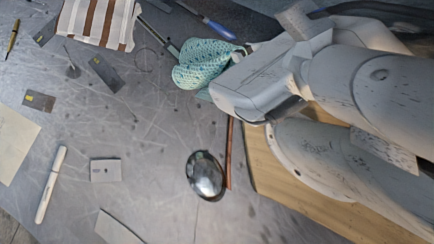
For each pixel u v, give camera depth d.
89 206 0.557
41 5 0.756
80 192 0.567
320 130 0.495
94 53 0.693
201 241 0.541
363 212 0.563
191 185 0.564
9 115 0.632
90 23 0.716
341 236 0.560
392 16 0.574
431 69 0.228
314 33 0.263
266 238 0.548
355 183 0.458
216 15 0.733
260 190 0.559
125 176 0.576
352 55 0.252
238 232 0.547
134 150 0.597
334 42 0.299
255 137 0.593
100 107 0.637
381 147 0.252
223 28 0.691
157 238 0.540
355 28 0.304
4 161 0.593
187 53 0.597
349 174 0.458
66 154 0.596
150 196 0.562
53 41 0.709
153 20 0.730
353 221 0.558
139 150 0.597
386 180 0.421
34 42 0.709
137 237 0.537
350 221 0.557
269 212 0.560
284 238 0.550
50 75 0.671
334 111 0.260
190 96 0.644
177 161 0.587
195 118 0.623
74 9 0.728
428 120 0.218
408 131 0.226
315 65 0.264
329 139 0.475
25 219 0.555
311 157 0.506
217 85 0.326
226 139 0.603
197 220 0.550
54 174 0.568
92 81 0.663
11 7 0.755
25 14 0.745
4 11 0.750
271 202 0.565
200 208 0.556
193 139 0.604
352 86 0.242
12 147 0.604
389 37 0.308
